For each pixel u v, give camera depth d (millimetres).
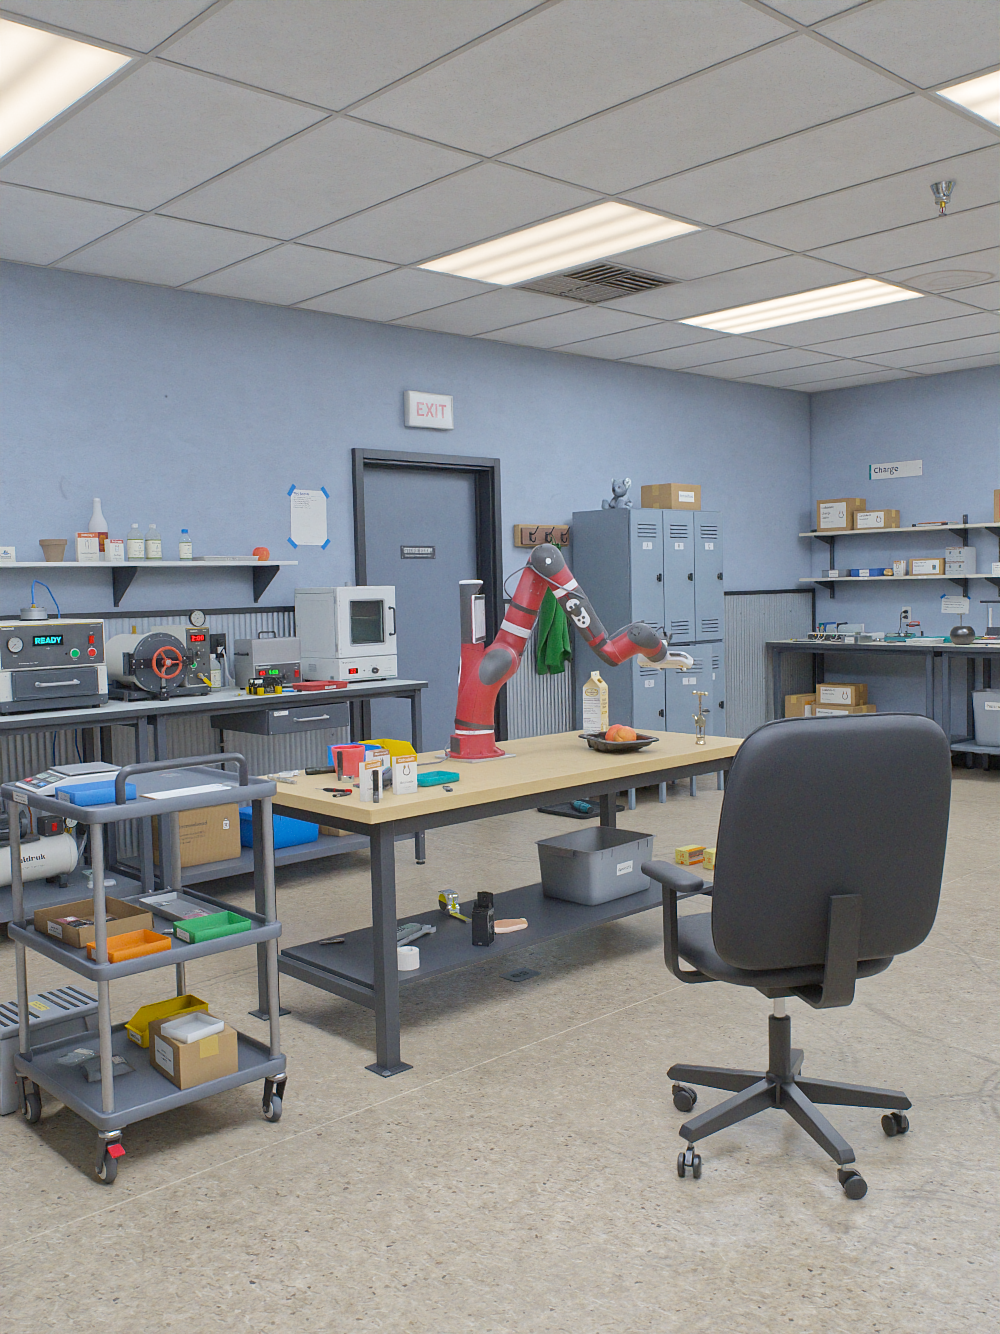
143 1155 2897
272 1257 2442
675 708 7304
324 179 4162
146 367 5513
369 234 4822
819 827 2519
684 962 4269
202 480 5725
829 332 6954
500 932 3925
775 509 8949
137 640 5069
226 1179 2770
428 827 3441
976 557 8329
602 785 3943
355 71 3297
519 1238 2492
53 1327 2225
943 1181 2686
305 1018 3798
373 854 3339
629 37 3129
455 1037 3609
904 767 2528
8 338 5085
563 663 7267
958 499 8399
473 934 3800
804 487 9201
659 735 4670
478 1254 2435
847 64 3325
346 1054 3497
